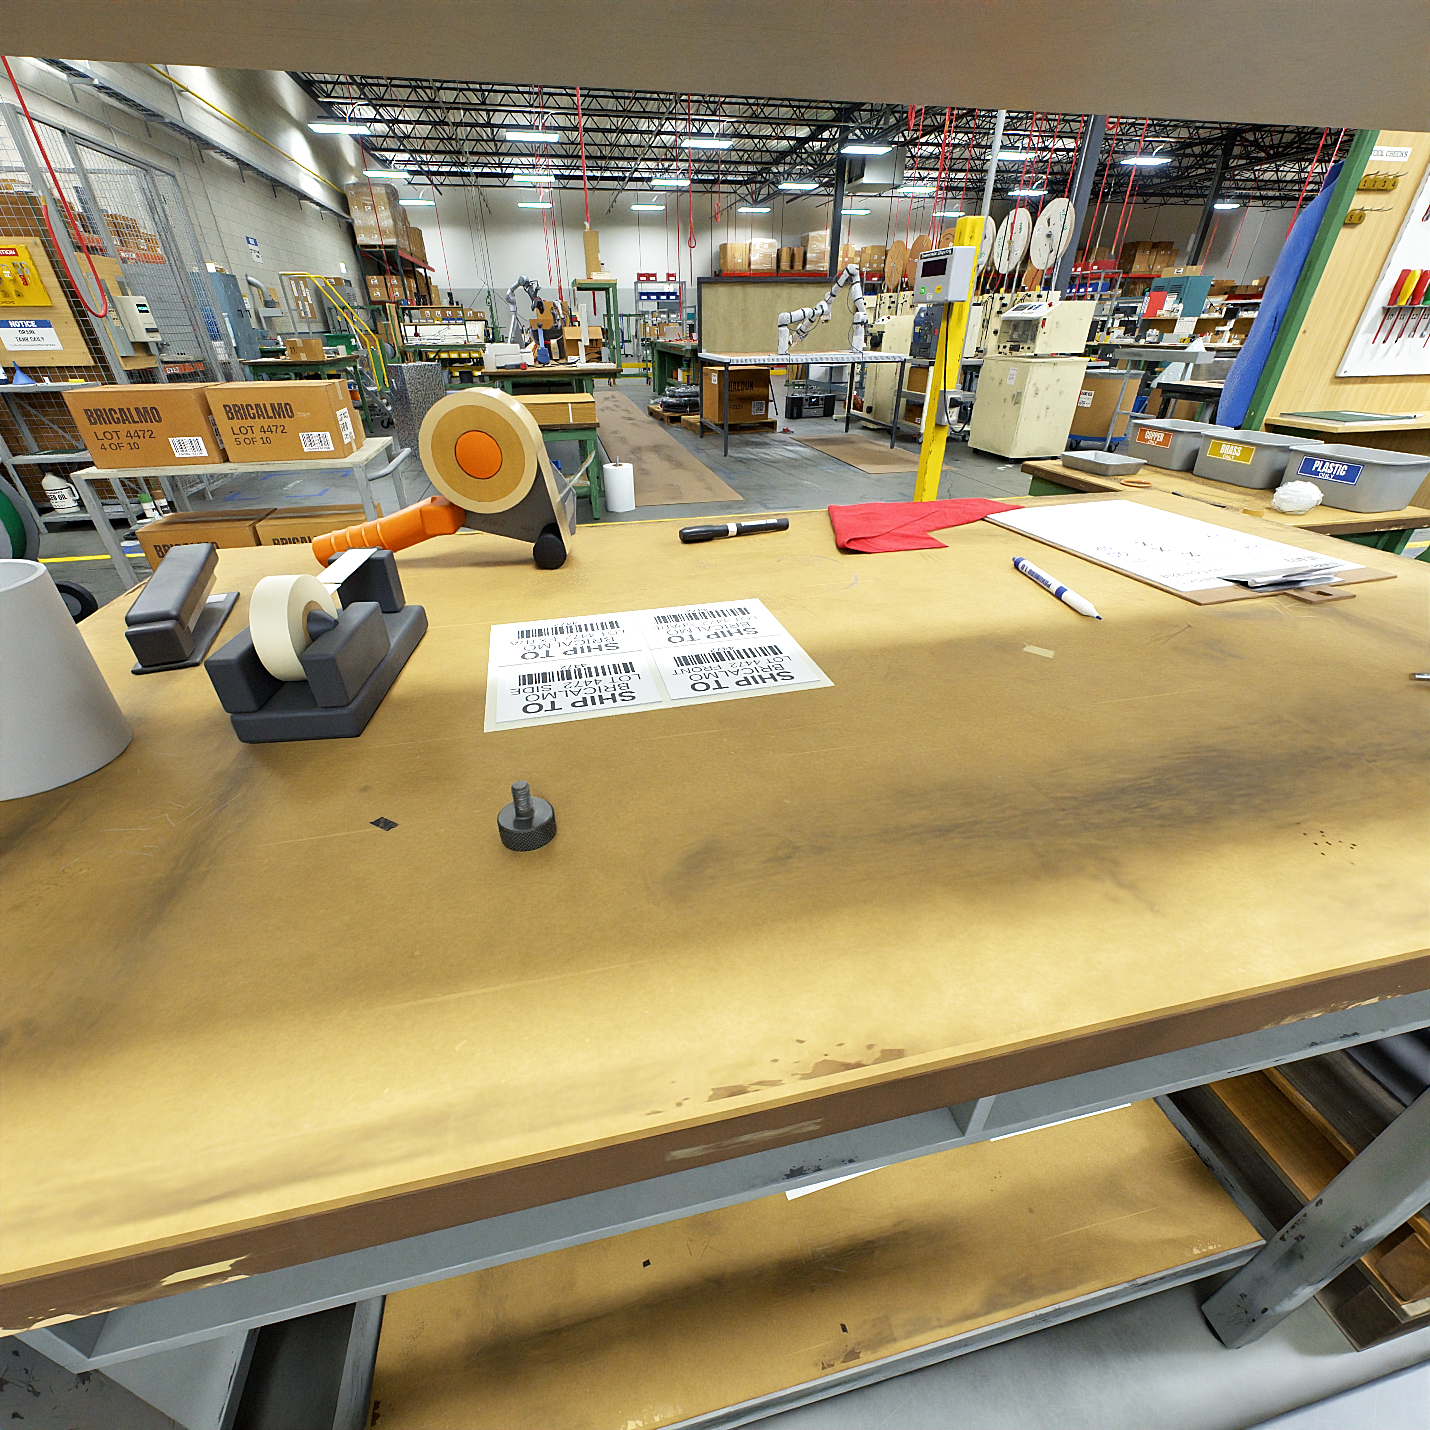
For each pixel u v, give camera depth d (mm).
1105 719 384
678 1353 686
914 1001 226
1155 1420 793
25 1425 307
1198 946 245
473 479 578
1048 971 236
